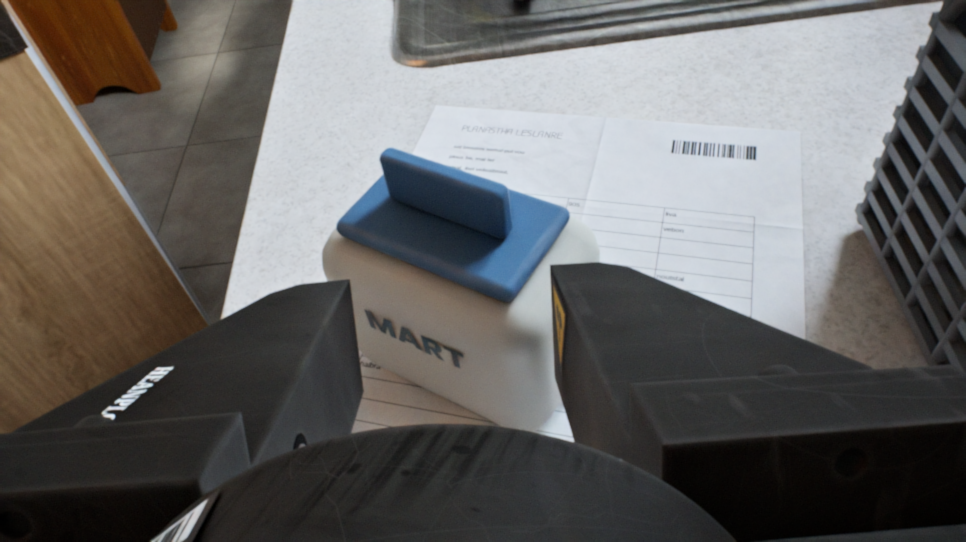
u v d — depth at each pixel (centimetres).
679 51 36.0
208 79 208.5
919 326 22.7
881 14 36.1
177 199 174.2
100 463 6.6
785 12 36.6
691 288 26.1
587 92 34.6
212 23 230.3
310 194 32.0
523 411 21.0
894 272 24.2
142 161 185.9
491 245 19.2
